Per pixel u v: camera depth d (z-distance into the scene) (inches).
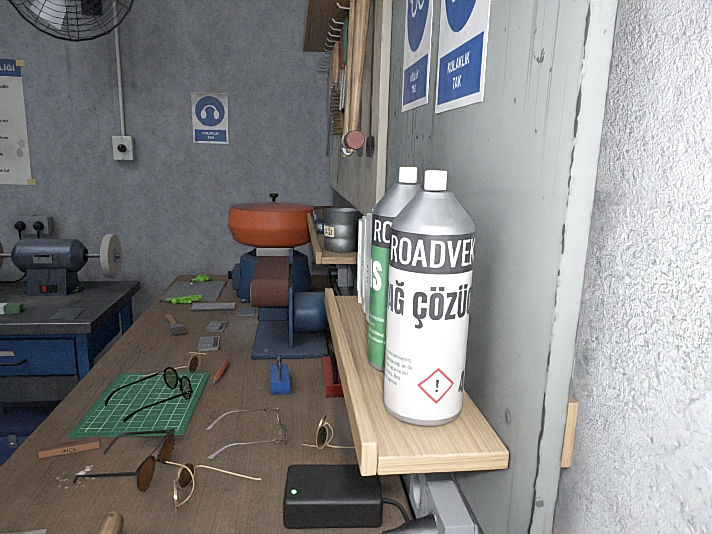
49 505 32.39
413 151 27.55
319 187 93.12
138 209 90.29
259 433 41.30
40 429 41.03
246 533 30.47
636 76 11.92
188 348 58.52
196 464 37.01
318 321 59.12
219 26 85.50
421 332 15.80
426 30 24.64
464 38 19.20
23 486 34.13
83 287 85.82
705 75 9.93
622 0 12.42
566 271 12.54
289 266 66.89
